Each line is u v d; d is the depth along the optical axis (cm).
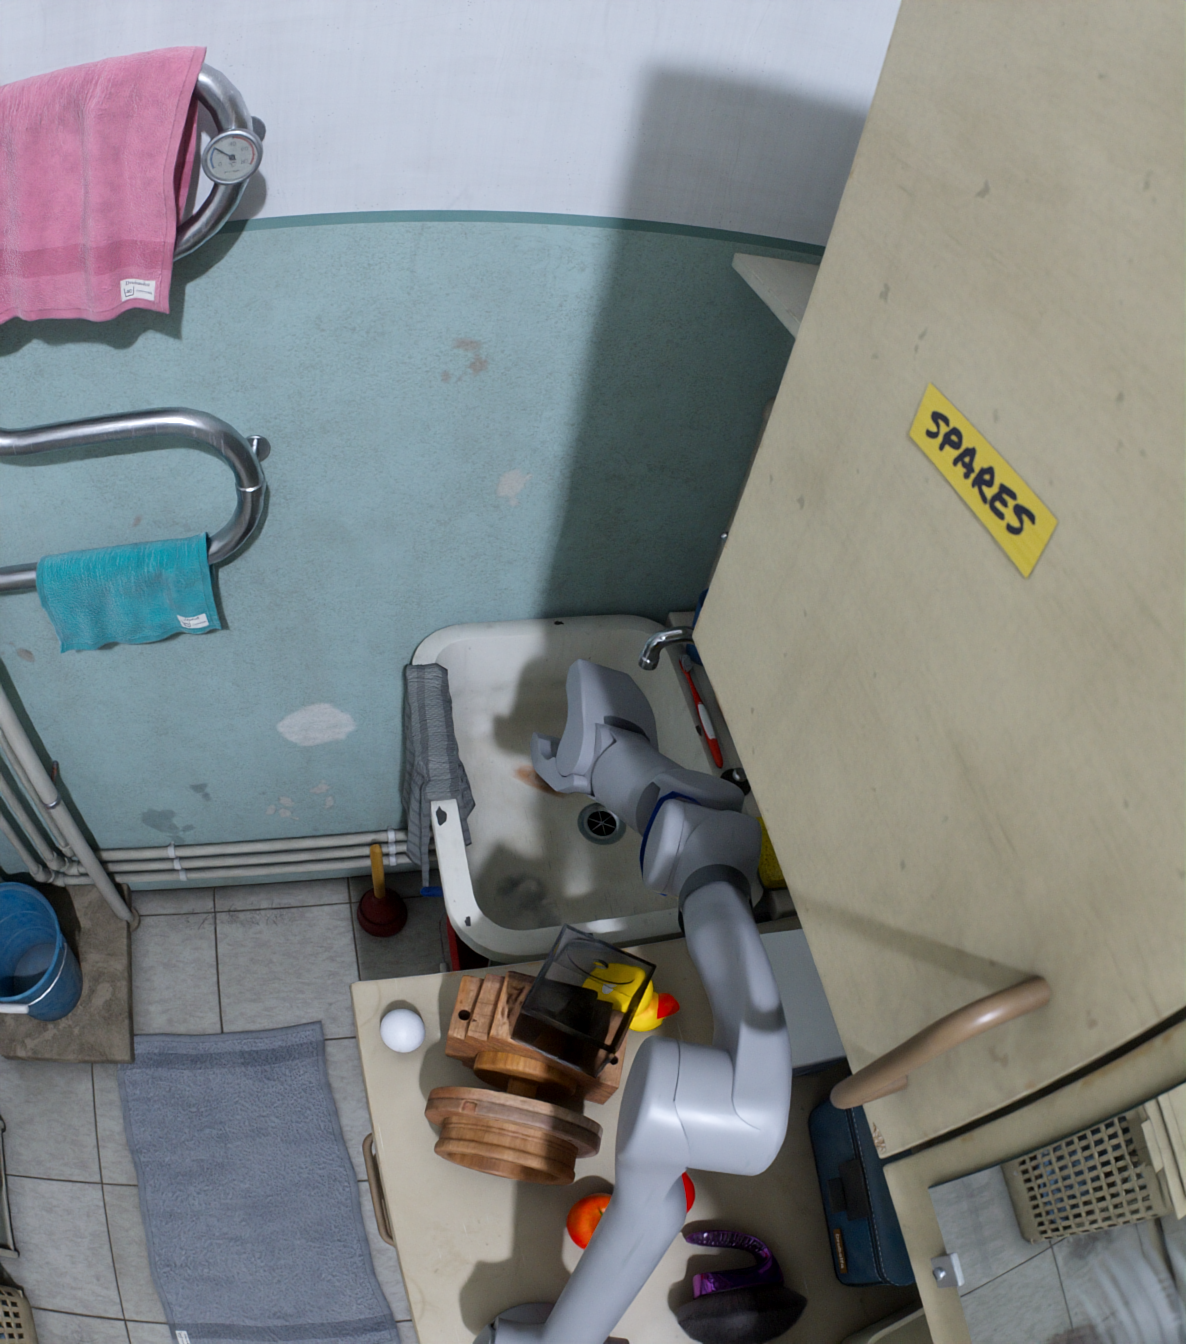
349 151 69.3
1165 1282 14.2
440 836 101.0
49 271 60.0
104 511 94.6
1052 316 19.8
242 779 144.7
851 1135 67.0
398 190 74.3
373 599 119.2
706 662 46.6
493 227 80.3
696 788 63.1
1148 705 18.5
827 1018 76.7
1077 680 21.1
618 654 130.3
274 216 72.7
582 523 117.1
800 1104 78.2
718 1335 56.8
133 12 48.8
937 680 27.6
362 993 79.3
